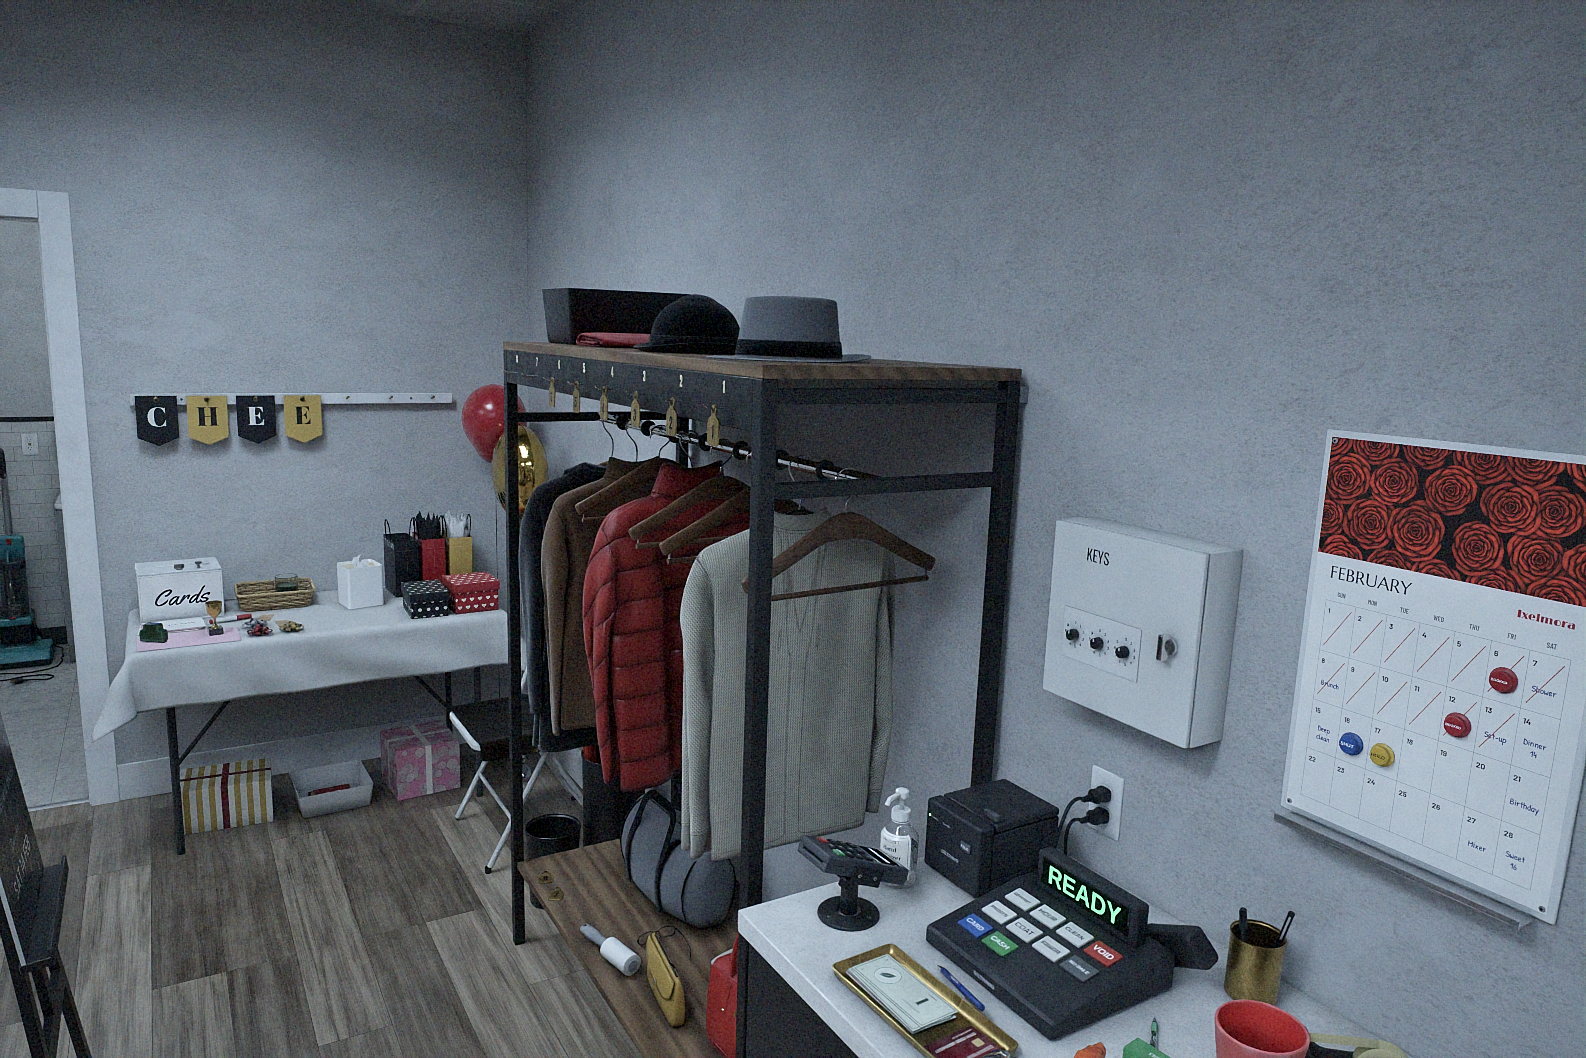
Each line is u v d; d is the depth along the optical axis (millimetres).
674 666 2541
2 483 5343
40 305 5391
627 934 2703
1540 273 1195
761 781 1751
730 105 2799
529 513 2773
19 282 5329
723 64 2818
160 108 3615
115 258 3622
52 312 3541
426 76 4039
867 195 2298
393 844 3659
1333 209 1400
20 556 5410
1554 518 1192
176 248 3711
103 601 3778
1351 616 1407
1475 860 1289
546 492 2778
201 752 4025
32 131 3443
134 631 3537
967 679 2113
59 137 3483
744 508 2173
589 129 3678
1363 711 1401
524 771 4190
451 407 4303
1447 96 1268
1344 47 1372
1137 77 1661
